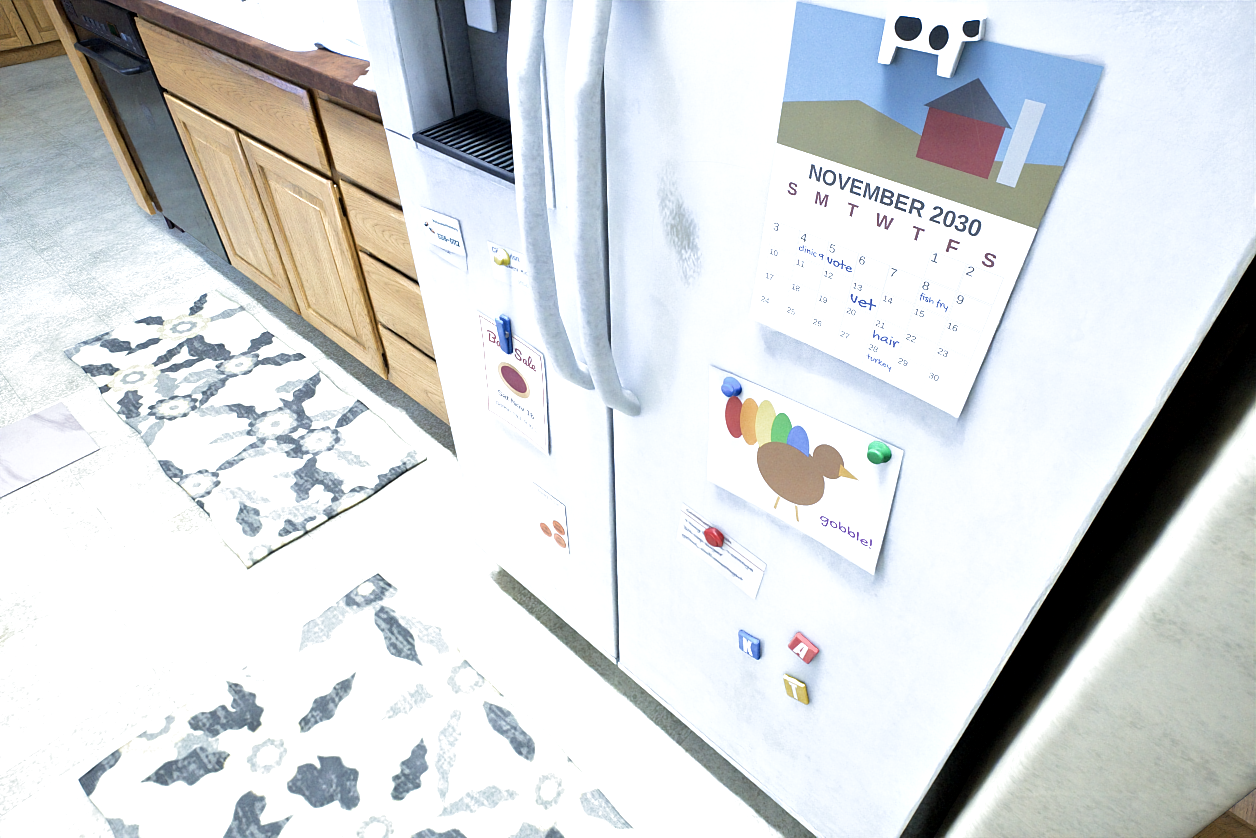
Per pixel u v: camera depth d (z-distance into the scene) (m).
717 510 0.880
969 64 0.458
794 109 0.554
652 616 1.138
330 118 1.440
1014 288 0.507
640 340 0.822
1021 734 0.713
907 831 1.226
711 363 0.759
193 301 2.450
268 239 2.029
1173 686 0.498
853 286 0.595
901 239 0.546
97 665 1.472
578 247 0.695
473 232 0.953
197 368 2.185
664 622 1.119
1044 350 0.514
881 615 0.768
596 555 1.169
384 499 1.795
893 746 0.867
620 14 0.624
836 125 0.538
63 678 1.452
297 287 2.058
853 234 0.571
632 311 0.807
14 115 3.837
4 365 2.220
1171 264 0.436
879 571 0.738
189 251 2.731
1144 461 1.306
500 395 1.122
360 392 2.104
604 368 0.798
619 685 1.426
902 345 0.589
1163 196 0.423
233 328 2.331
